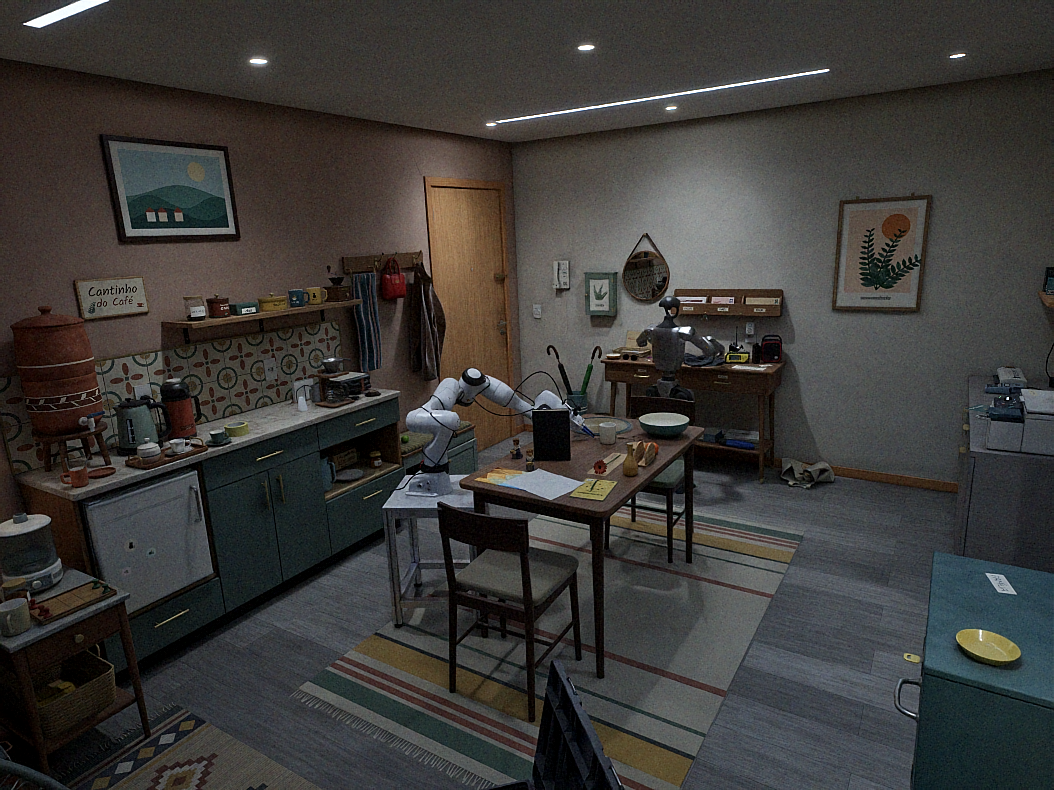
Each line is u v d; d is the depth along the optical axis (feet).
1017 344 13.184
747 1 7.434
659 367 14.532
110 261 9.859
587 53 9.258
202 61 8.904
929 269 13.674
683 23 8.109
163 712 8.641
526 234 18.523
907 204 13.595
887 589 10.722
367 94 11.266
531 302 18.924
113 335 9.984
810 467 15.059
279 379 12.472
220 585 10.150
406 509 9.702
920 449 14.481
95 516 8.522
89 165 9.523
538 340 19.079
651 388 14.887
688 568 11.577
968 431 10.868
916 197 13.470
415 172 15.087
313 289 12.188
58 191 9.233
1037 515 9.120
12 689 7.524
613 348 17.861
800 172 14.535
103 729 8.402
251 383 11.977
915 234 13.634
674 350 14.171
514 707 8.389
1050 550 9.133
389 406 12.873
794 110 14.341
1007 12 8.442
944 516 13.216
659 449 10.263
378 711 8.432
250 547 10.530
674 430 10.594
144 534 9.066
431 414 9.872
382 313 14.610
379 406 12.644
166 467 9.214
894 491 14.497
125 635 7.844
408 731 8.070
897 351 14.299
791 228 14.872
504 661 9.288
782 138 14.579
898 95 13.322
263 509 10.666
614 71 10.387
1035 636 3.929
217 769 7.647
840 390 15.069
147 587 9.172
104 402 9.935
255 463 10.461
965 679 3.613
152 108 10.172
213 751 7.917
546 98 12.235
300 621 10.519
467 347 17.325
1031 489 9.090
